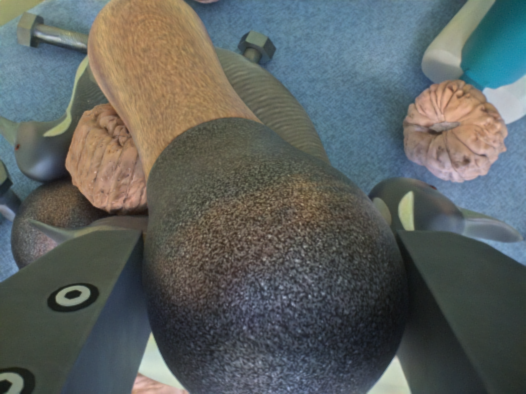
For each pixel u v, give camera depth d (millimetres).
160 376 152
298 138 187
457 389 70
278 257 78
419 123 226
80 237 105
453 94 221
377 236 85
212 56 151
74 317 79
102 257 97
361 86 266
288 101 196
